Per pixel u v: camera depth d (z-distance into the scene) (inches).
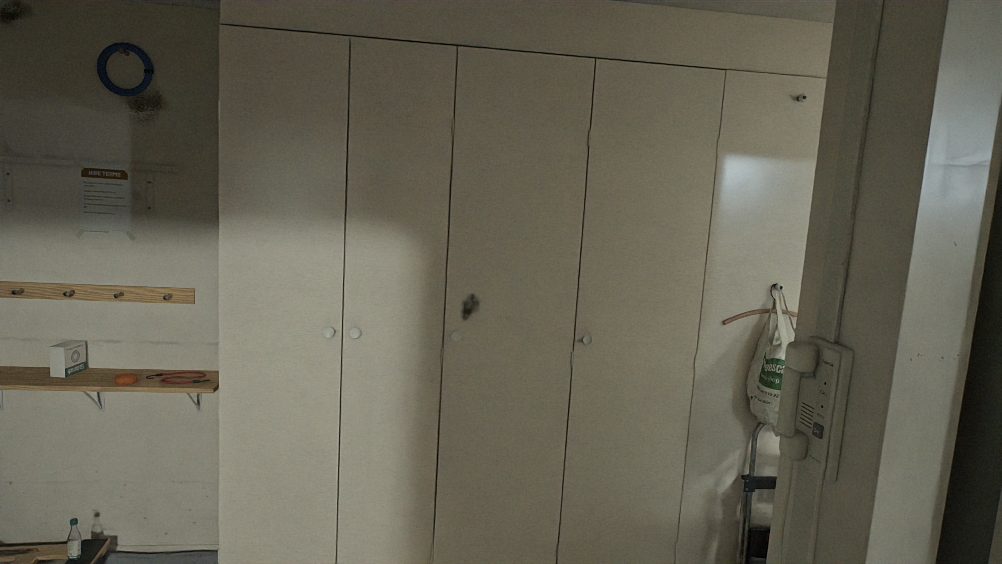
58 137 108.00
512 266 97.07
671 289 100.86
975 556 47.76
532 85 93.61
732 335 103.31
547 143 95.09
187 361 115.97
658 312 101.13
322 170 91.54
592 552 105.64
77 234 110.48
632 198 97.95
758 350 103.10
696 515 107.12
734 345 103.60
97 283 112.11
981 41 36.11
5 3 104.18
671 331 101.86
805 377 44.23
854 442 41.59
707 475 106.32
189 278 113.96
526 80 93.40
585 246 98.08
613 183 97.24
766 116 98.81
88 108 107.96
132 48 106.46
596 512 104.70
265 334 93.80
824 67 99.78
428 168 93.40
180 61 108.74
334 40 89.27
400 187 93.28
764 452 107.07
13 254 109.70
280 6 88.56
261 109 89.33
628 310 100.44
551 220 96.83
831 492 43.61
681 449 105.04
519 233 96.49
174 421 117.20
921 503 39.98
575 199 96.84
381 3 90.17
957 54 36.04
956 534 47.26
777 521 49.69
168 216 112.03
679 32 96.12
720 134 98.28
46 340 112.37
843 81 44.08
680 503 106.64
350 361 95.98
